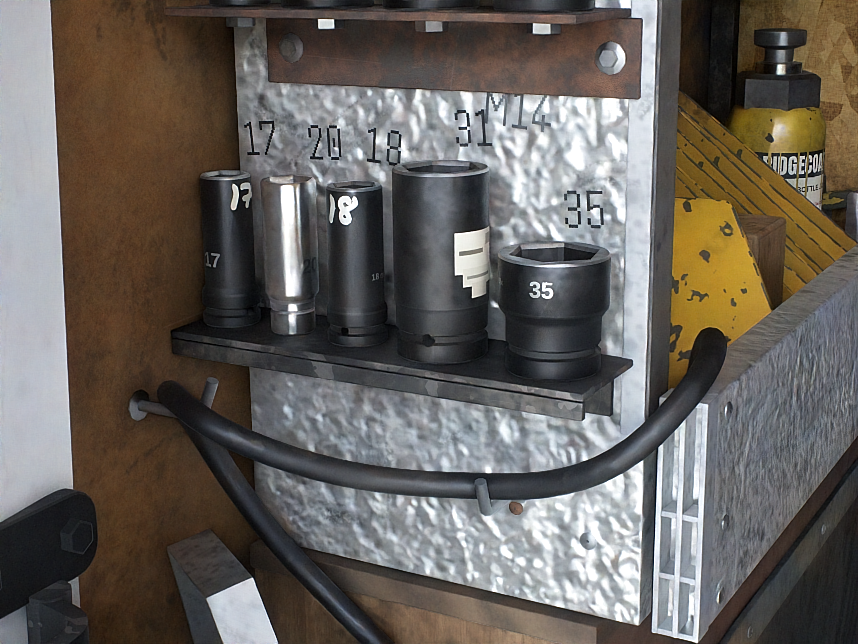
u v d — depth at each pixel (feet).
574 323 2.039
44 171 1.623
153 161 2.310
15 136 1.566
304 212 2.270
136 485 2.370
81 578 2.277
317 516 2.567
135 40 2.237
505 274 2.054
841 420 2.968
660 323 2.180
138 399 2.312
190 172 2.397
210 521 2.565
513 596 2.410
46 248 1.646
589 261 2.022
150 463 2.396
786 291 3.421
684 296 2.971
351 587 2.533
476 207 2.109
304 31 2.320
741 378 2.267
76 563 1.736
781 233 3.117
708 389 2.141
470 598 2.410
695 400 2.114
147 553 2.417
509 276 2.045
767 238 3.021
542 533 2.338
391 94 2.284
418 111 2.266
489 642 2.427
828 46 4.456
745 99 4.153
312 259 2.300
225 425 2.194
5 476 1.628
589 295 2.030
